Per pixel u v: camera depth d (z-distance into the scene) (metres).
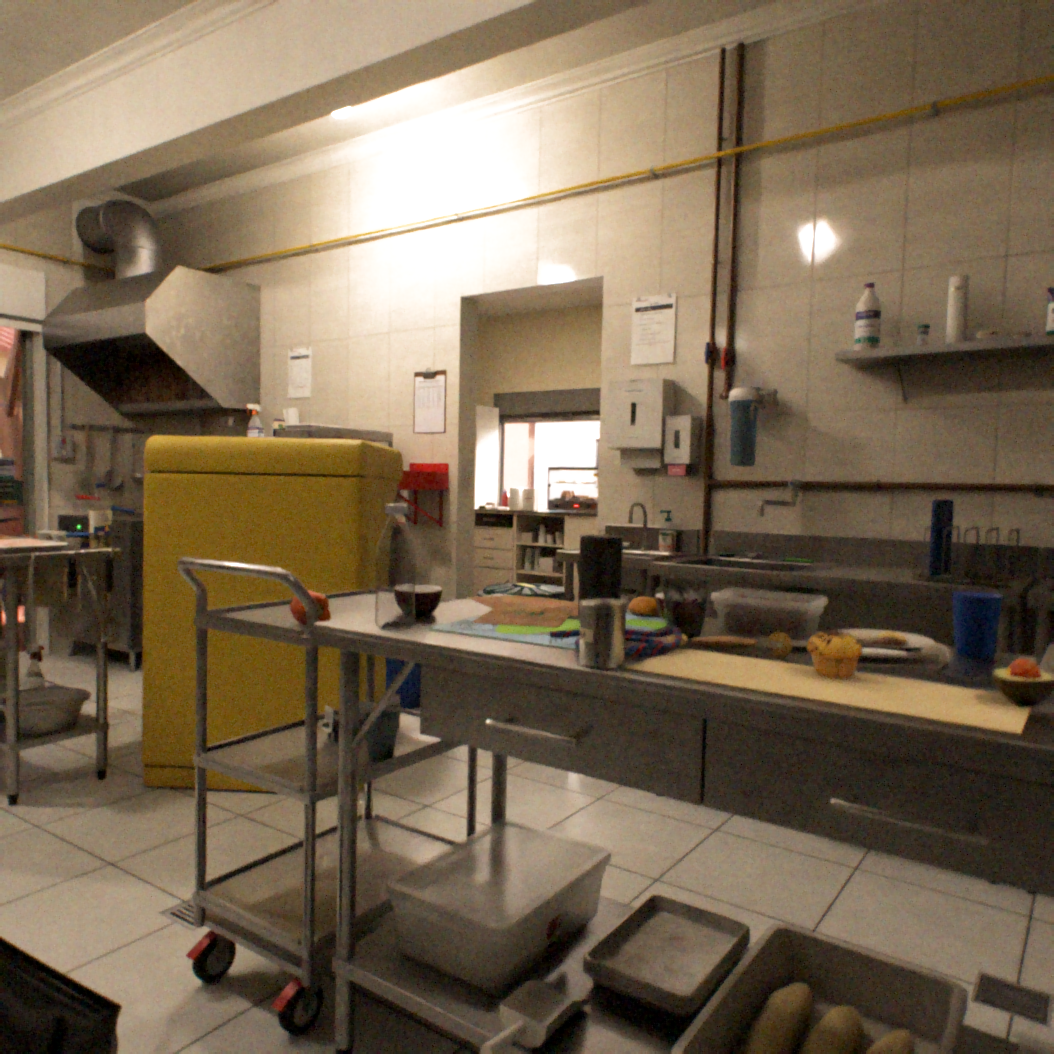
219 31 3.383
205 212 5.528
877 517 3.174
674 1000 1.460
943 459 3.039
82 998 1.423
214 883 1.977
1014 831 0.948
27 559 2.885
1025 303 2.882
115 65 3.776
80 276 5.492
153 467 3.058
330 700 3.037
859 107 3.170
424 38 2.765
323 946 1.740
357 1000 1.868
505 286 4.143
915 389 3.086
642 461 3.678
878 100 3.131
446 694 1.430
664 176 3.634
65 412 5.452
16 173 4.390
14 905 2.259
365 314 4.710
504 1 2.576
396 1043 1.729
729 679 1.195
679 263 3.606
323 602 1.799
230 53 3.348
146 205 5.778
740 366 3.463
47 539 3.286
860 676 1.233
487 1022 1.458
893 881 2.492
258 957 2.028
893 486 3.106
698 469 3.584
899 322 3.110
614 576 1.592
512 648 1.399
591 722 1.264
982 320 2.956
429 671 1.451
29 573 2.851
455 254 4.320
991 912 2.328
